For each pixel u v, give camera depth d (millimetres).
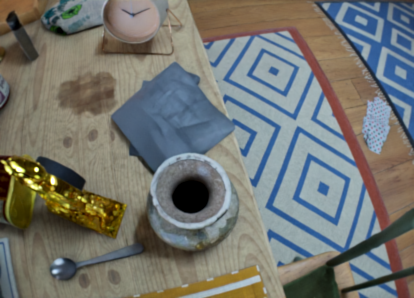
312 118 1301
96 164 397
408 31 1624
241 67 1426
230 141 410
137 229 360
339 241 1065
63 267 333
